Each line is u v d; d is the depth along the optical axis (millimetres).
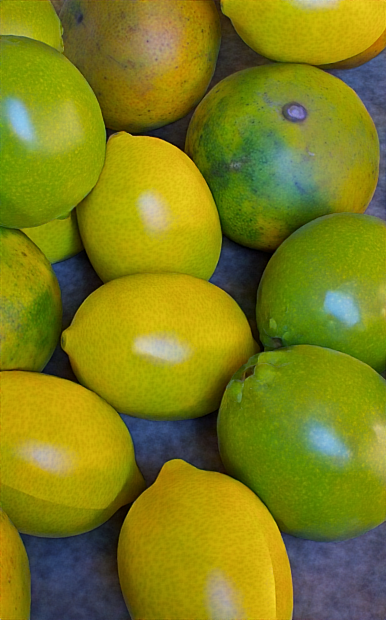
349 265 392
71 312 459
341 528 366
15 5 416
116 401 393
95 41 476
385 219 484
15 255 403
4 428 359
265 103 435
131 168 414
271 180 428
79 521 370
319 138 431
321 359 366
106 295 393
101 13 475
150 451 418
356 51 451
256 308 418
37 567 390
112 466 370
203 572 332
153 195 412
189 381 389
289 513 362
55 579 387
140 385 386
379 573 384
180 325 387
